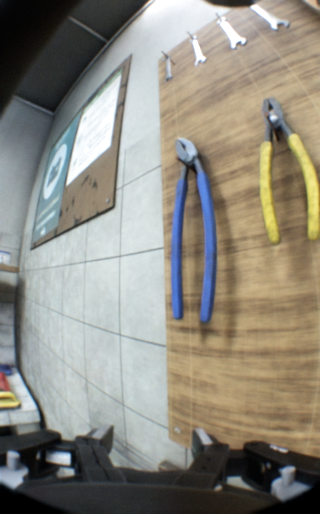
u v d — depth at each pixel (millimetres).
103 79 832
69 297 507
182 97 351
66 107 1317
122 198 427
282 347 153
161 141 360
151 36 609
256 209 212
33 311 756
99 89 791
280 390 136
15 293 1099
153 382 256
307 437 92
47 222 789
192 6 475
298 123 192
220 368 188
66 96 1446
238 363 177
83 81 1203
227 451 54
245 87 255
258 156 223
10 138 1291
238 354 180
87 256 478
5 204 1193
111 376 322
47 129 1567
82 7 810
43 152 1451
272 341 162
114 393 304
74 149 762
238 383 167
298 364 135
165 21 576
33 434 50
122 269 371
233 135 255
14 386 673
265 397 142
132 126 481
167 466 168
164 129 363
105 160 519
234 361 180
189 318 235
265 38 242
